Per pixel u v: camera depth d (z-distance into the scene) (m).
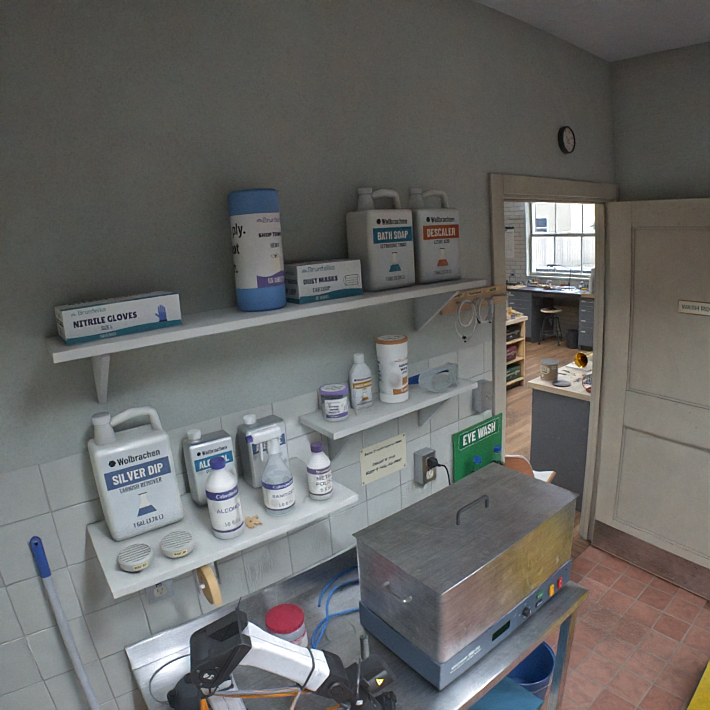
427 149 1.615
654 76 2.187
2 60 0.868
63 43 0.936
